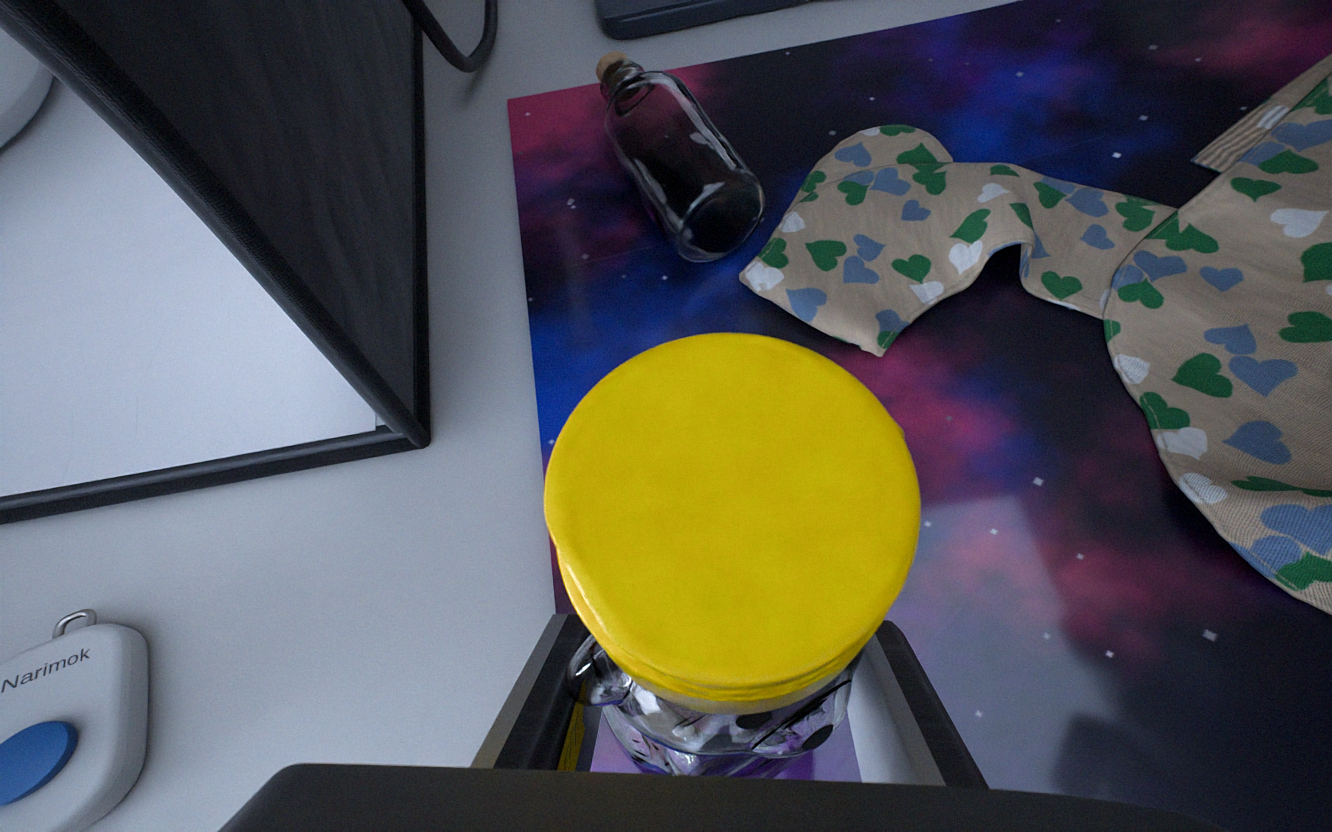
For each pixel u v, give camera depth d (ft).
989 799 0.237
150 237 1.035
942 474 0.792
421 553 0.817
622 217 1.002
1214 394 0.799
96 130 1.141
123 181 1.090
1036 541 0.751
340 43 0.849
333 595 0.803
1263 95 0.989
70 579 0.841
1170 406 0.797
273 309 0.957
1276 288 0.843
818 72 1.097
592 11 1.231
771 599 0.244
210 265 1.002
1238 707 0.673
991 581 0.736
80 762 0.712
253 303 0.965
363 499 0.854
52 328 0.971
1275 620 0.703
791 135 1.043
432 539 0.823
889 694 0.362
